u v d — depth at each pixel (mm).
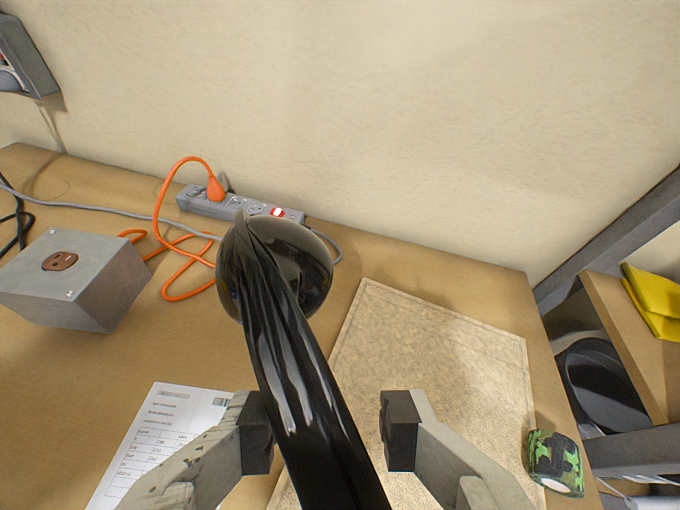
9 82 446
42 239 352
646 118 352
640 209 416
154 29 399
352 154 474
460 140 419
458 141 421
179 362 359
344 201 551
